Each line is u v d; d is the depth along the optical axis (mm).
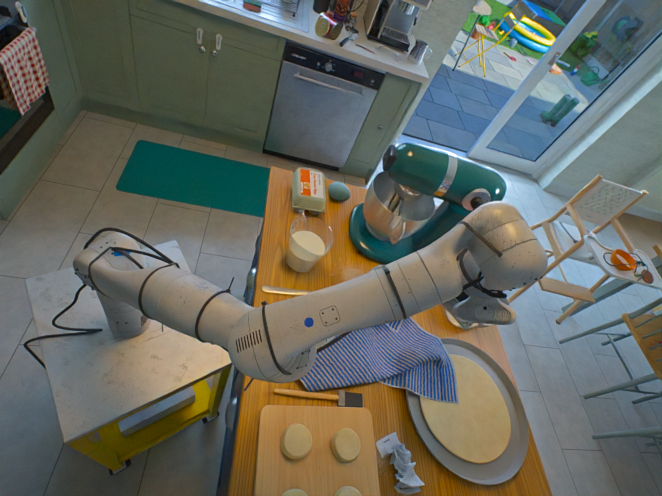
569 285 2255
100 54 1965
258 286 905
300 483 665
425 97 4024
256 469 658
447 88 4375
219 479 1227
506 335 2292
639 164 3360
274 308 437
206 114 2259
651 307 1945
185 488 1338
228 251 2011
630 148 3210
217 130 2355
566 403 2122
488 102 4515
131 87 2111
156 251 601
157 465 1352
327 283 977
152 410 1177
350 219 1122
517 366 2171
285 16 1936
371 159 2570
